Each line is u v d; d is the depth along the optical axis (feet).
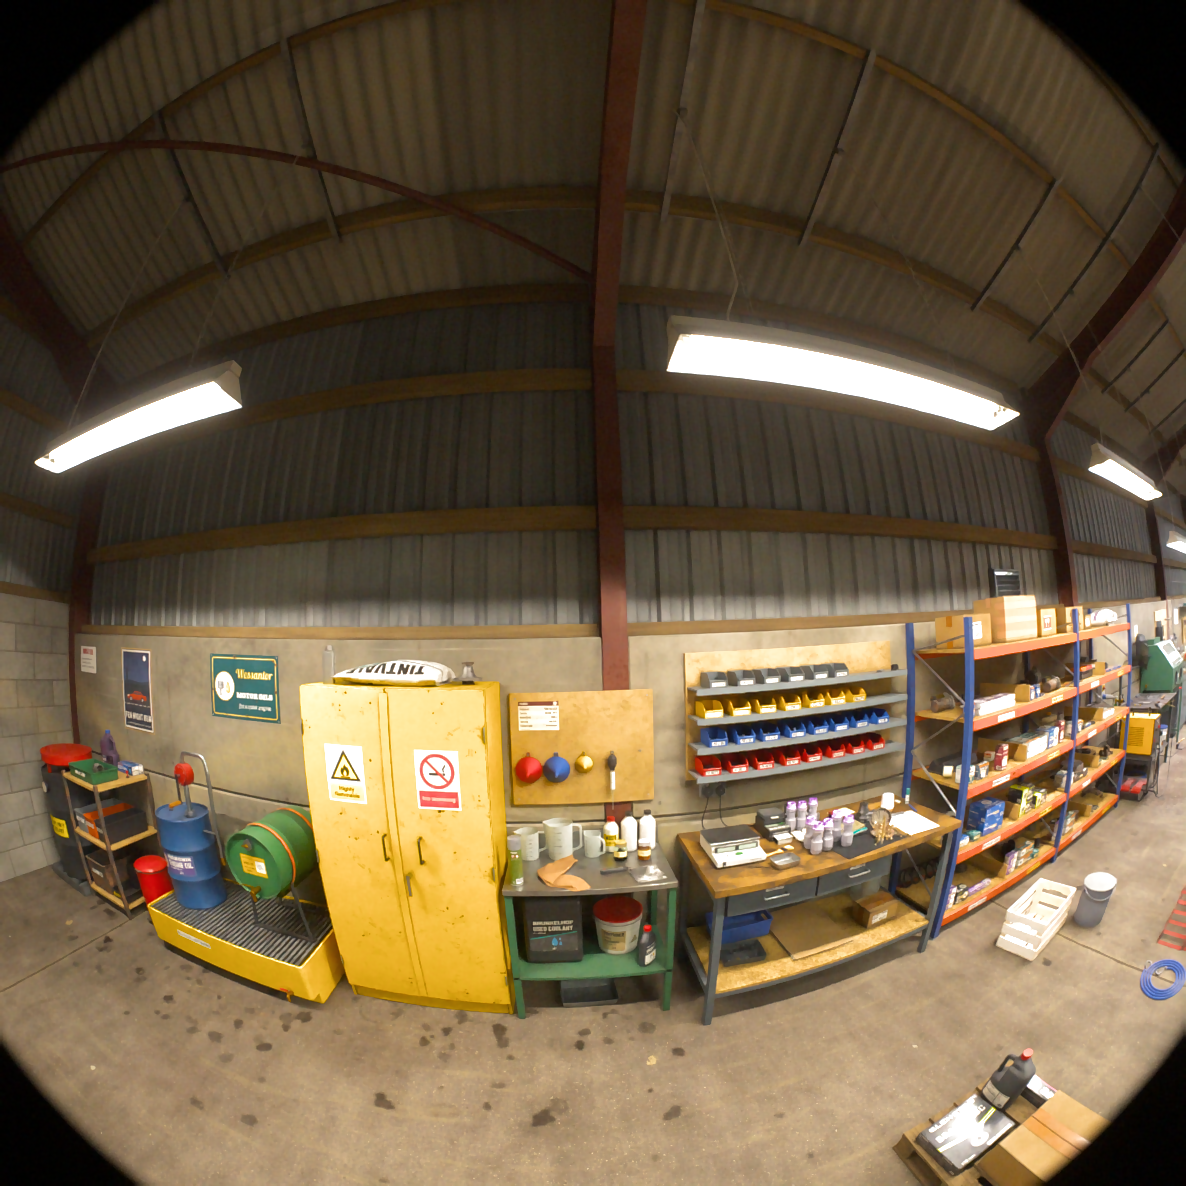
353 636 8.029
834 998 5.085
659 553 8.784
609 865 6.654
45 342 4.227
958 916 5.765
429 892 5.767
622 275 9.126
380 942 5.589
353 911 5.625
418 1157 2.230
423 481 8.741
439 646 7.713
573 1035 5.149
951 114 3.145
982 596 9.229
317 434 8.710
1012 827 6.023
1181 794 4.053
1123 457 10.986
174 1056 2.068
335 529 8.213
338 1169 1.579
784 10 2.324
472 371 8.979
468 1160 2.356
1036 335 7.322
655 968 5.836
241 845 5.296
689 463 9.019
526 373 8.770
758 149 5.662
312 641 7.568
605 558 8.038
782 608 8.856
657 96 4.718
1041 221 4.393
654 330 9.338
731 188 6.628
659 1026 5.280
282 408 8.409
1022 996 2.898
